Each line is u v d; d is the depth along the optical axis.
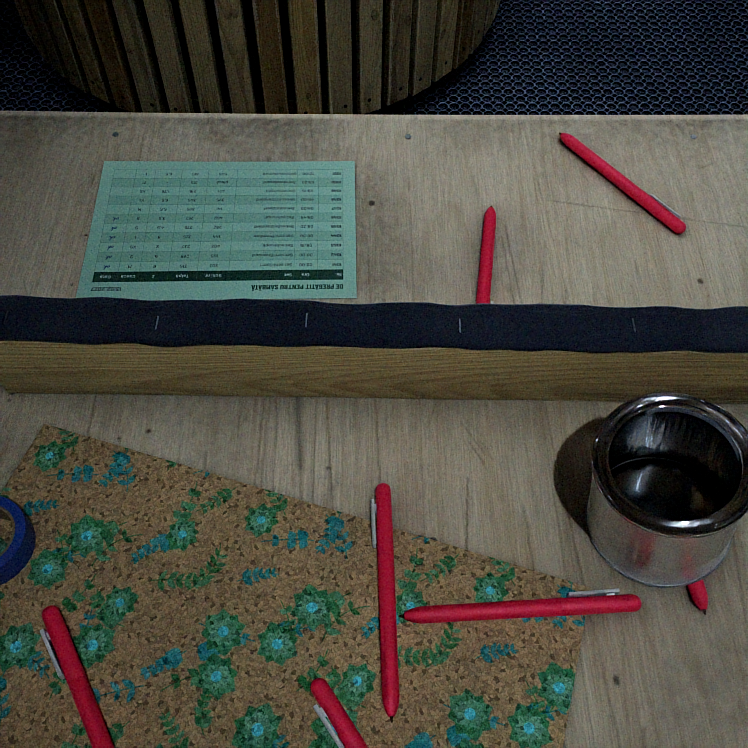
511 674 0.479
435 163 0.714
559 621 0.496
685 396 0.477
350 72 1.792
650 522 0.444
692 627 0.499
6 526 0.524
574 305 0.548
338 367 0.551
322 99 1.852
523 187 0.700
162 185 0.693
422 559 0.516
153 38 1.697
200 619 0.494
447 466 0.555
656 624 0.499
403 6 1.731
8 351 0.539
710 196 0.696
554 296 0.636
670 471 0.540
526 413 0.578
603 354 0.535
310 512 0.532
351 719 0.464
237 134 0.731
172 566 0.511
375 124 0.740
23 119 0.737
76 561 0.512
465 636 0.490
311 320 0.536
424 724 0.463
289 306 0.542
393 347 0.530
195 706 0.467
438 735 0.460
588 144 0.729
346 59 1.763
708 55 2.158
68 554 0.515
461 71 2.117
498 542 0.526
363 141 0.728
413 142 0.728
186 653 0.483
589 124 0.743
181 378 0.563
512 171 0.710
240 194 0.689
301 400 0.582
